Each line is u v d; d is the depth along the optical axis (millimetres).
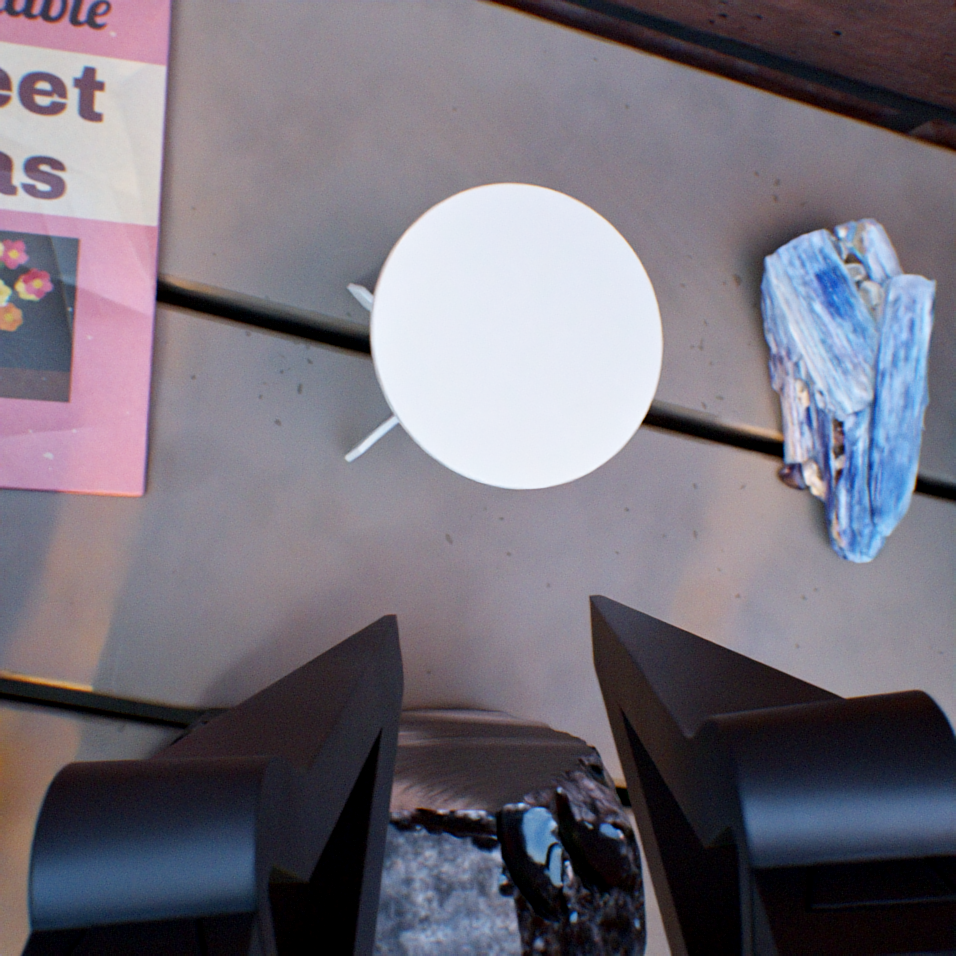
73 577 331
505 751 300
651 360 306
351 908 170
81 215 333
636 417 304
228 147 348
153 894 130
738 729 132
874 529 377
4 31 331
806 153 393
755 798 128
